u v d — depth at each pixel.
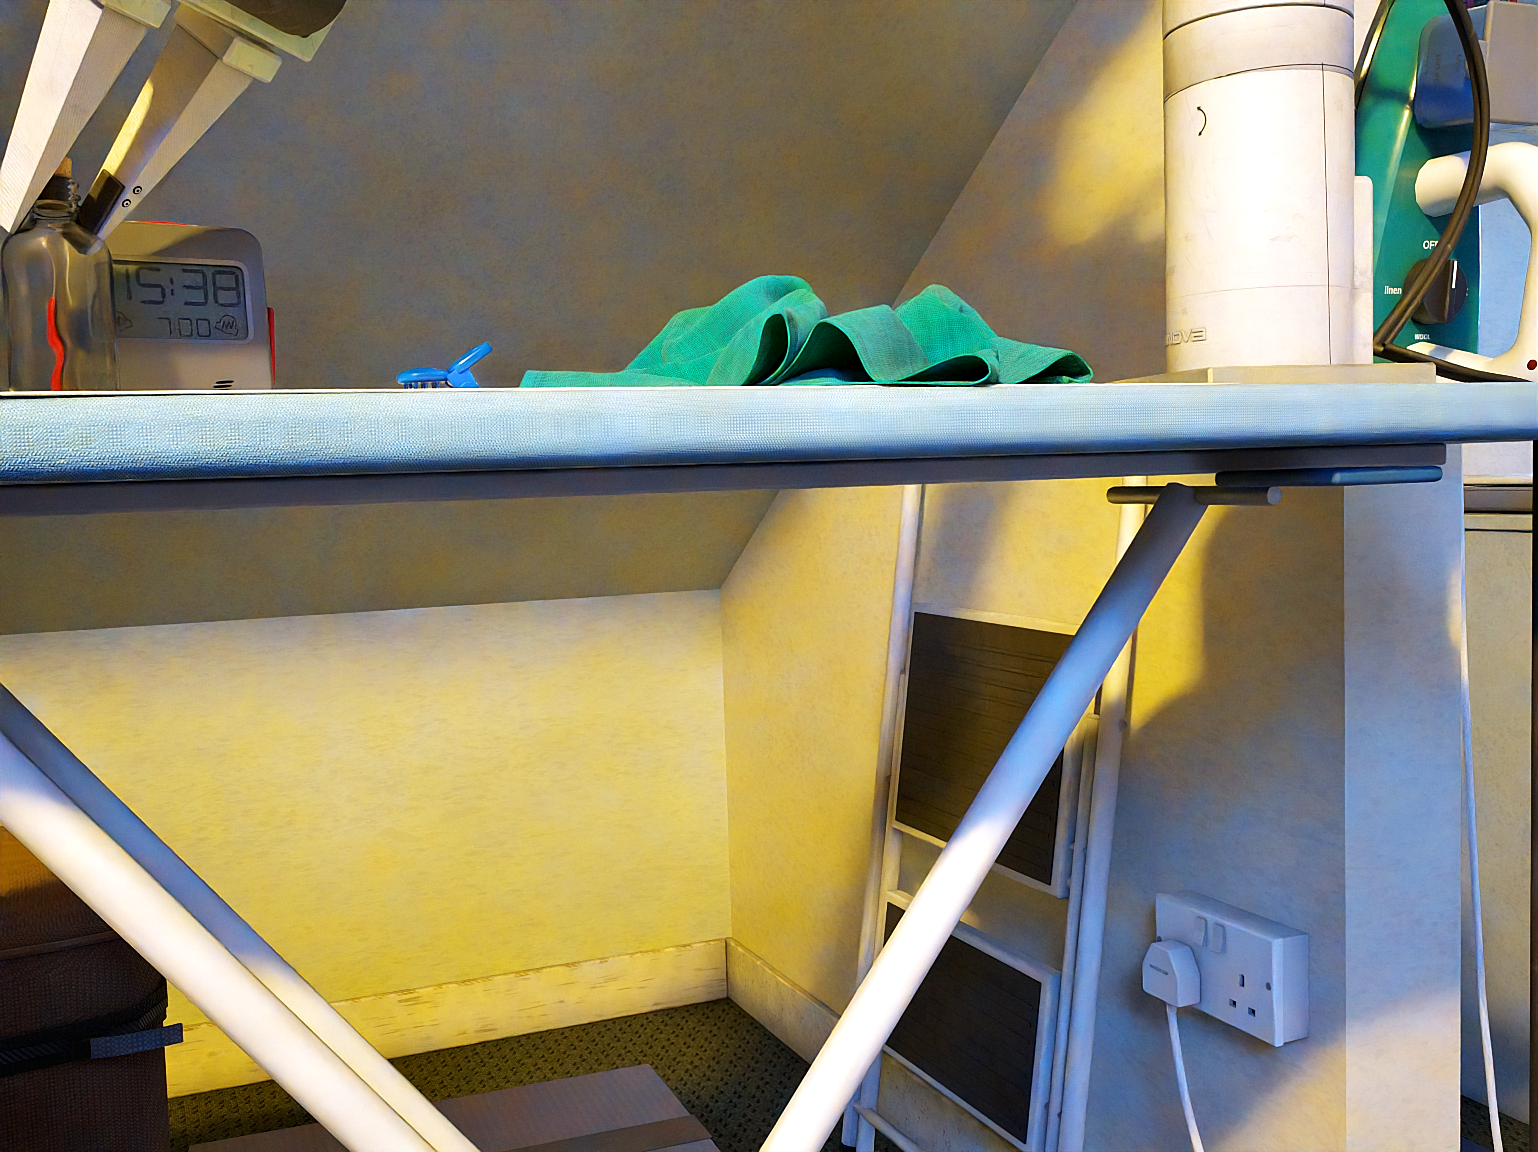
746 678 2.229
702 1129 1.233
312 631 2.071
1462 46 0.776
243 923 0.644
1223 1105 1.288
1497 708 1.817
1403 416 0.597
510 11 1.243
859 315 0.566
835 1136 1.841
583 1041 2.177
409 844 2.139
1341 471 0.606
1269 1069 1.232
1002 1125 1.402
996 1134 1.620
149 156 0.592
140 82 1.216
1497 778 1.823
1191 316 0.745
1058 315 1.445
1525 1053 1.809
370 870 2.119
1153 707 1.345
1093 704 1.357
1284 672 1.190
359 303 1.520
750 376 0.568
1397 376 0.718
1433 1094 1.191
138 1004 0.914
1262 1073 1.240
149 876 0.546
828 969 2.020
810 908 2.063
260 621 2.043
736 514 2.108
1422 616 1.159
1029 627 1.428
